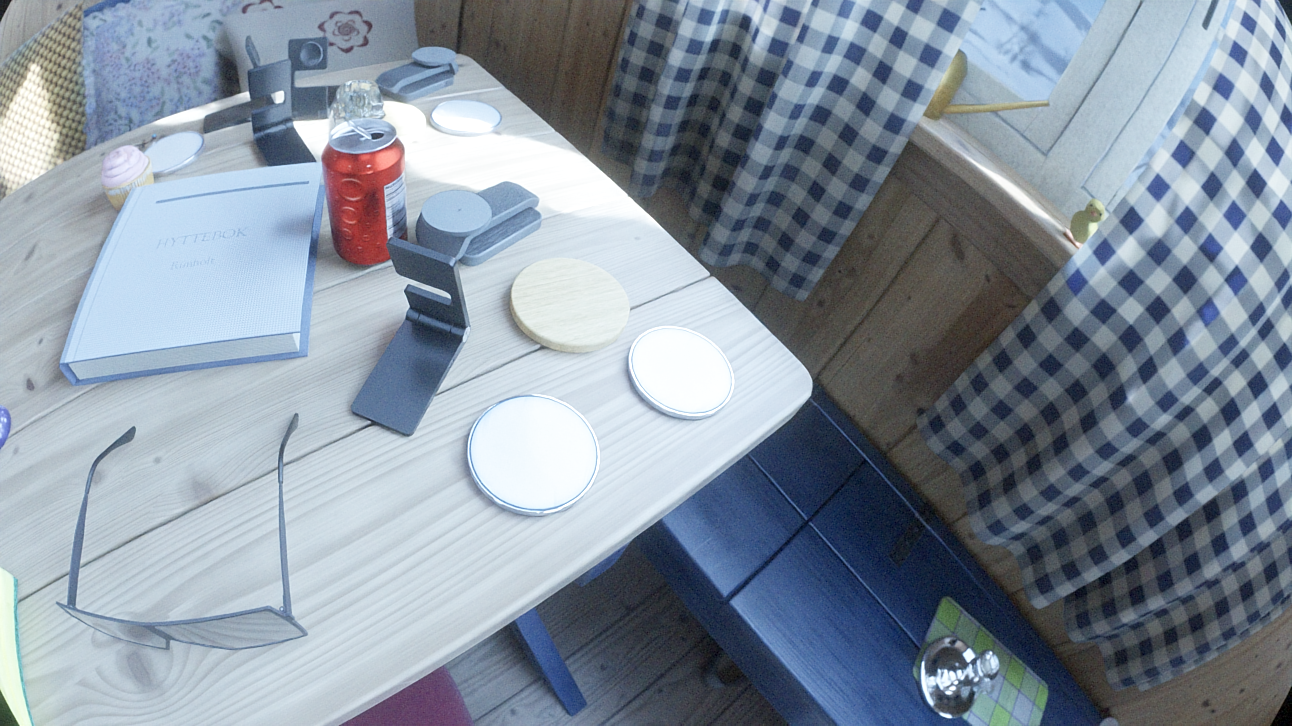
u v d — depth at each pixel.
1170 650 0.392
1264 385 0.277
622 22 0.934
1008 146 0.575
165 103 0.749
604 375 0.400
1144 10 0.349
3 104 0.379
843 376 0.868
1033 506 0.517
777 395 0.436
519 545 0.301
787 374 0.456
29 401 0.219
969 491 0.620
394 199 0.366
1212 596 0.355
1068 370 0.479
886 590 0.674
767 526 0.695
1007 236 0.565
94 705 0.139
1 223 0.276
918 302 0.714
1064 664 0.663
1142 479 0.424
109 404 0.254
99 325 0.256
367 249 0.380
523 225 0.467
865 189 0.619
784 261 0.742
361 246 0.376
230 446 0.276
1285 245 0.216
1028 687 0.606
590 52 1.020
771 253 0.755
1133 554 0.418
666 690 0.909
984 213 0.578
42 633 0.141
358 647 0.235
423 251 0.297
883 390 0.815
